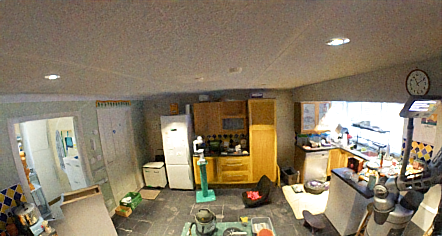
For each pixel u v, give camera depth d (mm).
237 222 2246
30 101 1052
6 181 617
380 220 707
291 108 3605
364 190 1368
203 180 2889
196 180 3303
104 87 1520
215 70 1233
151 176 3355
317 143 3126
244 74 1484
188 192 3223
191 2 344
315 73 1465
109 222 1697
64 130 2227
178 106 3775
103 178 2224
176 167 3212
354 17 365
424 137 1303
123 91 2112
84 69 745
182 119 3091
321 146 3204
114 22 368
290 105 3599
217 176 3265
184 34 535
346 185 1684
